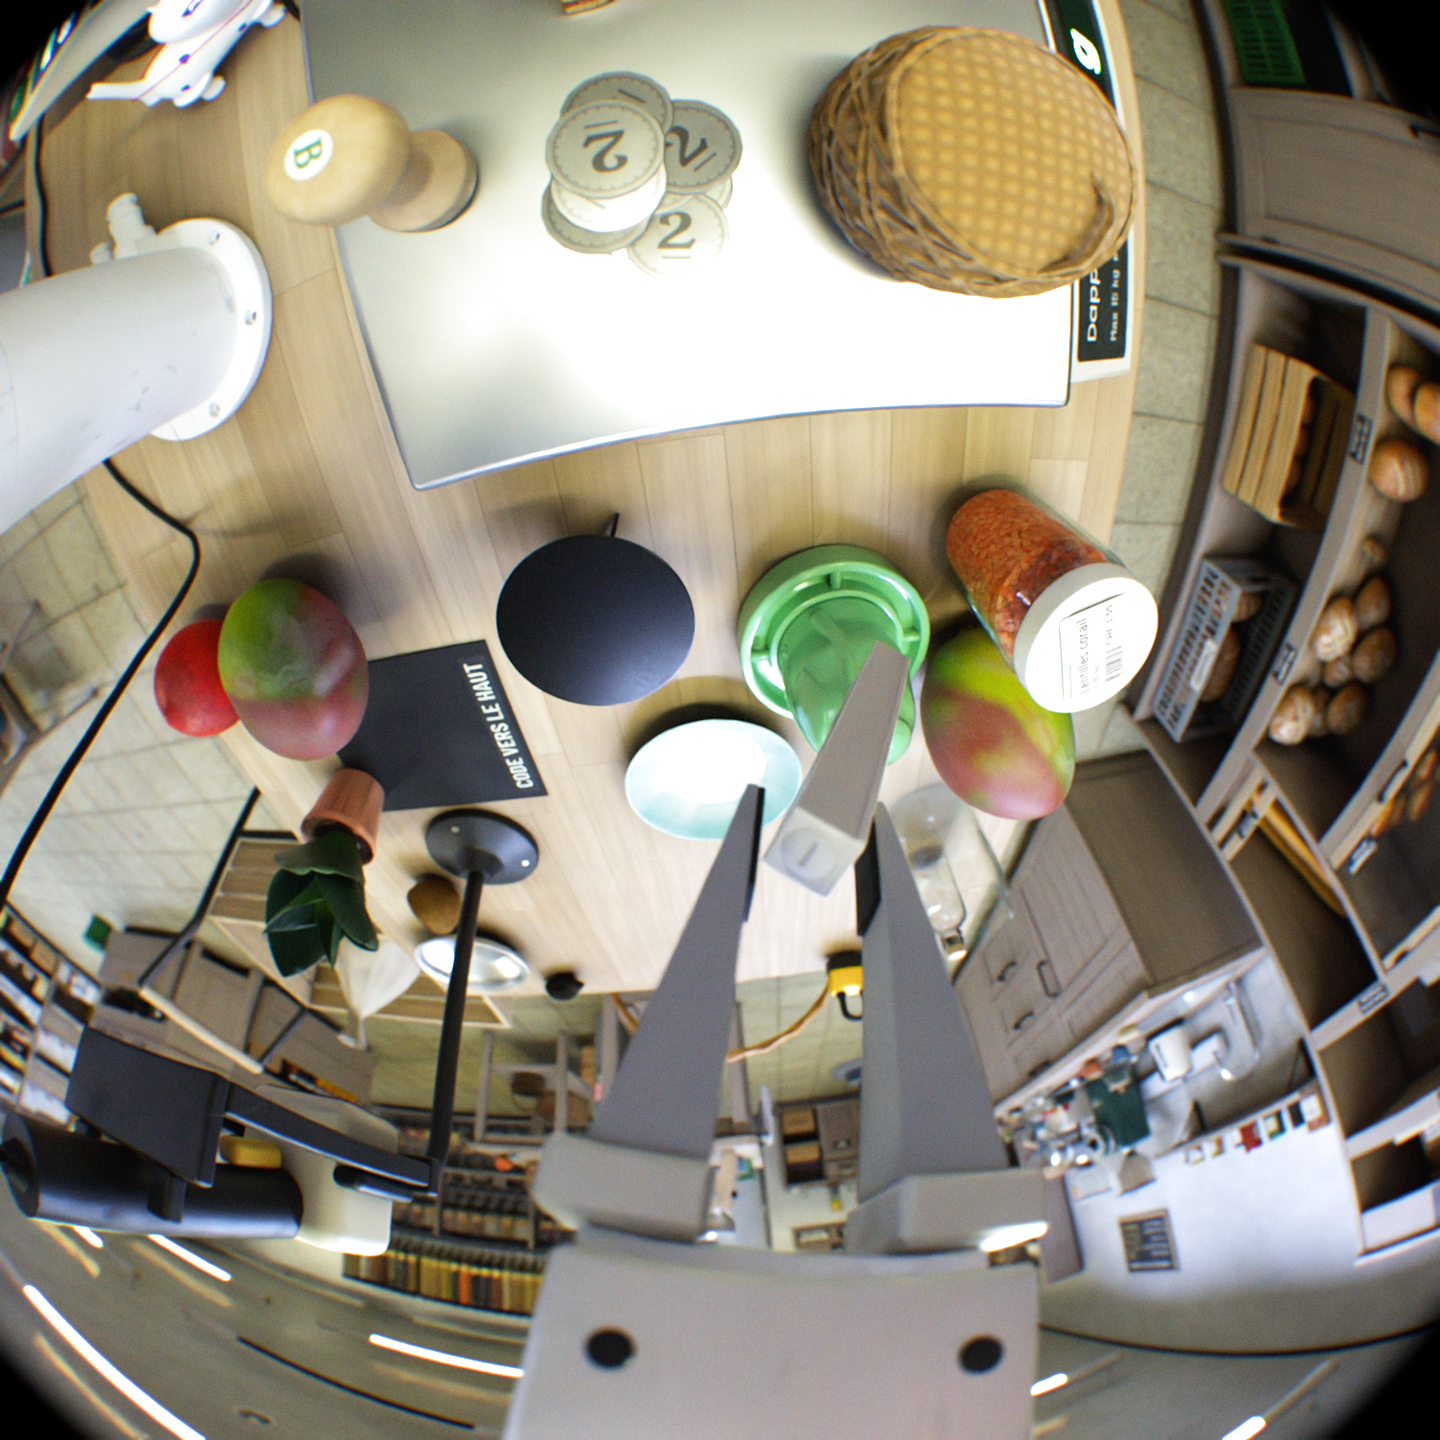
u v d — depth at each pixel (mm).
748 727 376
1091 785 1777
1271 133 325
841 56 89
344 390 226
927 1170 71
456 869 461
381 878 490
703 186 103
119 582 1106
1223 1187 1149
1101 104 56
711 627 340
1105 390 245
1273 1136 922
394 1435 919
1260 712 1036
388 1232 171
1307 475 915
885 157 77
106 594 1117
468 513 281
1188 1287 1063
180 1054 2016
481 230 123
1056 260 86
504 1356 2726
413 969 1020
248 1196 122
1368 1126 494
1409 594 666
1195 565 1216
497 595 314
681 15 79
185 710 255
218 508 251
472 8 67
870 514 297
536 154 109
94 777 1595
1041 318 146
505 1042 3341
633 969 625
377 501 268
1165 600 1399
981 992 2524
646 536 299
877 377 163
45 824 1794
